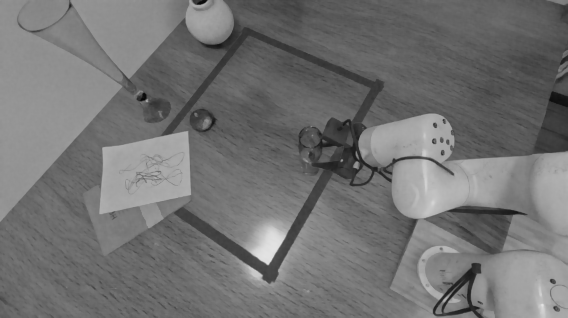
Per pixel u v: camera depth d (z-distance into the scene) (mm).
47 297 683
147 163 794
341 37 913
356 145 426
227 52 930
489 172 366
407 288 614
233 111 840
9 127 684
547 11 881
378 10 943
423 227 659
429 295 605
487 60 831
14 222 765
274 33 944
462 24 890
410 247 645
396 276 625
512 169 334
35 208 776
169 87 896
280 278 654
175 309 649
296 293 640
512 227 1438
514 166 330
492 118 760
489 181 366
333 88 841
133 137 836
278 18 969
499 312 367
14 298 689
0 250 739
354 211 698
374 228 679
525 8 893
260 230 700
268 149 783
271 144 788
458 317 586
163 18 931
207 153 795
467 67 828
